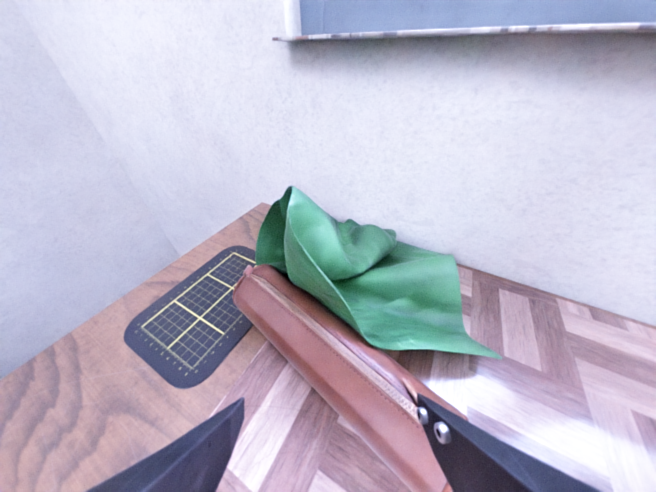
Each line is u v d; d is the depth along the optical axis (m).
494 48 0.187
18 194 0.568
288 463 0.160
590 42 0.161
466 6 0.199
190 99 0.396
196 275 0.298
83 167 0.660
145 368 0.211
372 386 0.149
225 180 0.494
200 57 0.333
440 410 0.085
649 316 0.250
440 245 0.328
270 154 0.383
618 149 0.186
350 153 0.310
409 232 0.341
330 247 0.214
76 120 0.617
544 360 0.213
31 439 0.170
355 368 0.157
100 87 0.513
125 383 0.201
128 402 0.189
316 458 0.162
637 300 0.246
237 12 0.269
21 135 0.542
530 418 0.179
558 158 0.209
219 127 0.403
